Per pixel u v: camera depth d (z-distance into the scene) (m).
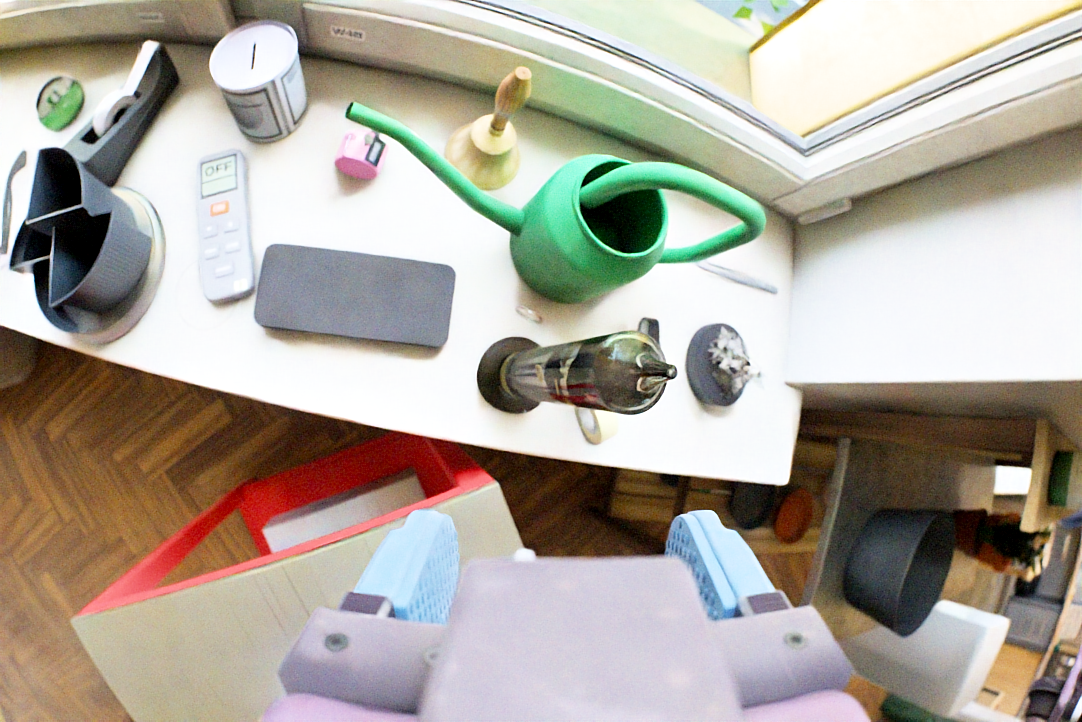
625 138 0.523
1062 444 0.333
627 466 0.511
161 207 0.374
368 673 0.061
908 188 0.411
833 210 0.486
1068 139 0.192
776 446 0.578
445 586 0.123
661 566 0.058
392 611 0.086
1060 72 0.141
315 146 0.425
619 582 0.055
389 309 0.423
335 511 0.949
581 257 0.375
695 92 0.416
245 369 0.401
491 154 0.426
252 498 0.982
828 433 0.643
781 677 0.055
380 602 0.085
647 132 0.466
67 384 0.939
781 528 1.027
